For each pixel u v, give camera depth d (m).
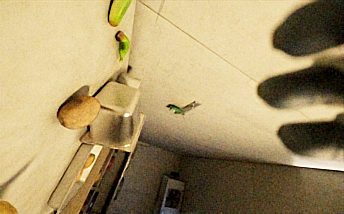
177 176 3.746
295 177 1.440
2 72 0.101
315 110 0.523
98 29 0.204
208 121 0.933
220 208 2.106
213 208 2.225
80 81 0.223
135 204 3.078
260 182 1.736
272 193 1.568
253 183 1.811
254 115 0.686
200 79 0.536
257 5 0.272
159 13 0.339
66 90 0.195
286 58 0.359
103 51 0.257
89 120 0.221
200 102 0.711
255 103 0.587
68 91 0.201
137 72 0.609
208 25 0.334
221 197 2.174
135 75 0.636
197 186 2.821
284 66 0.383
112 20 0.212
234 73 0.458
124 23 0.297
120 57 0.353
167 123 1.257
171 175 3.676
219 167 2.486
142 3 0.329
